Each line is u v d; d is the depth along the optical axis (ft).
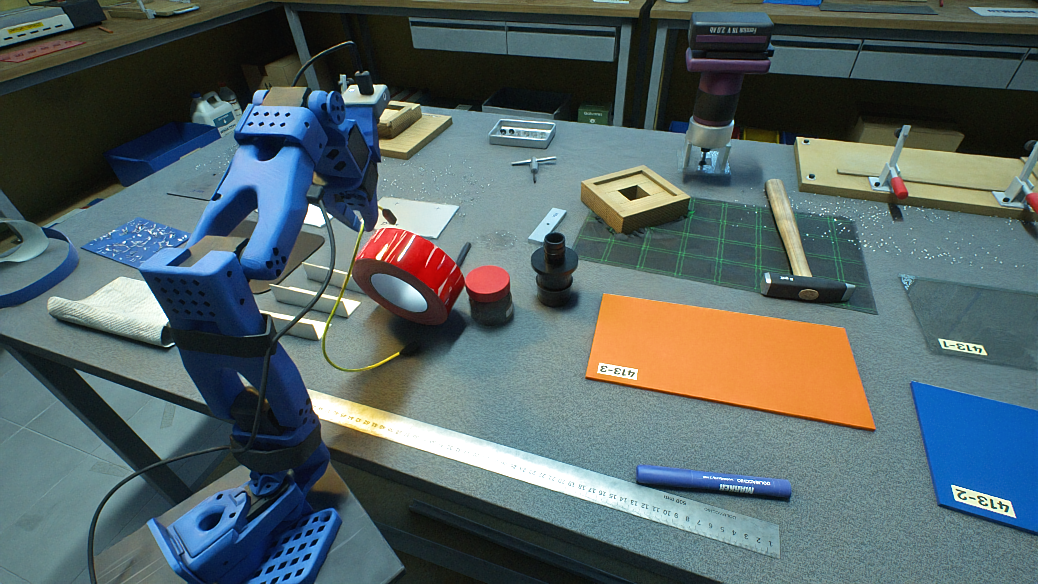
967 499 1.469
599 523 1.470
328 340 2.085
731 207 2.758
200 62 9.324
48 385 2.849
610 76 8.988
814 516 1.464
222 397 1.146
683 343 1.981
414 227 2.703
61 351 2.091
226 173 1.125
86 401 3.012
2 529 4.393
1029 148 2.534
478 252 2.524
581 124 3.708
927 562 1.360
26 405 5.436
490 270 2.082
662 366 1.895
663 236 2.566
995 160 2.945
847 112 8.069
